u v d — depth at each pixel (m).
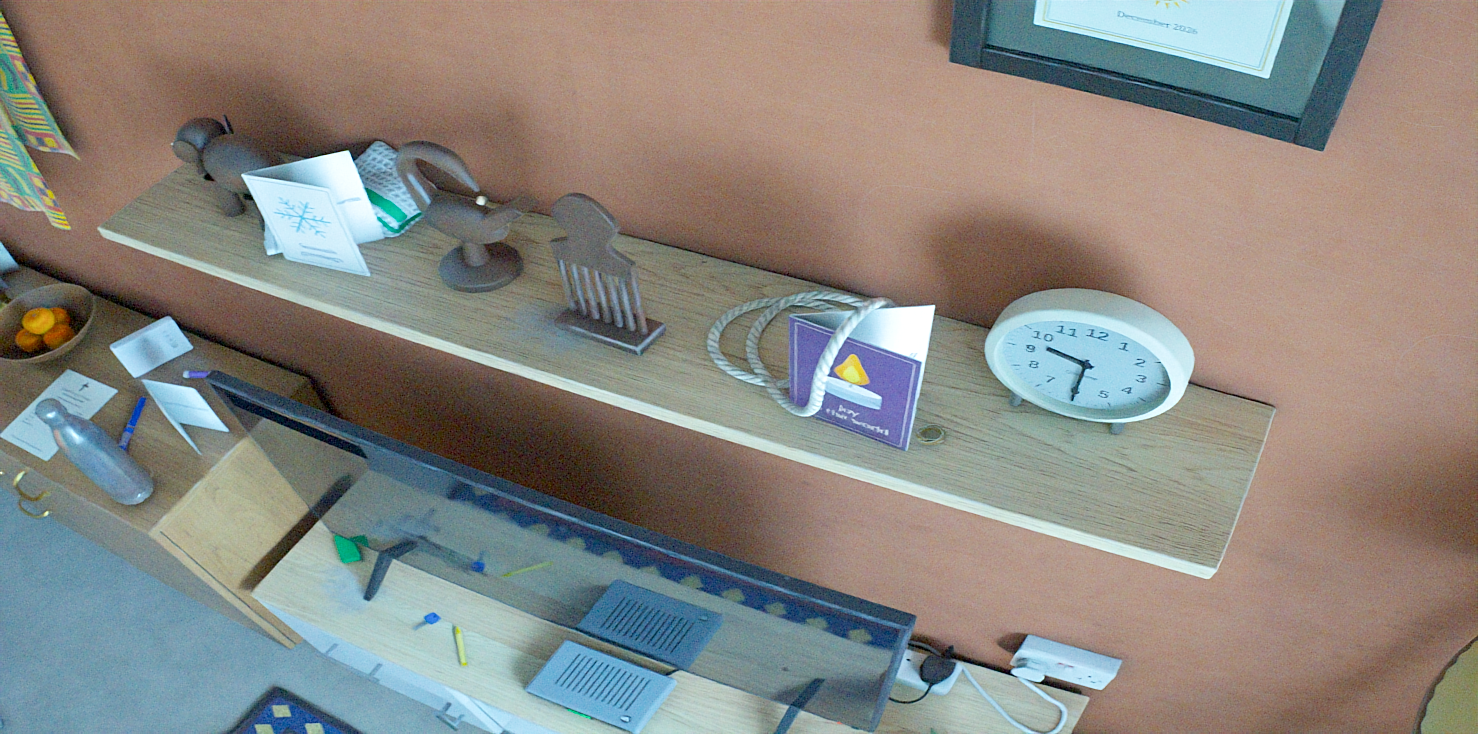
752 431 0.951
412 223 1.163
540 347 1.030
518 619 1.817
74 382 1.857
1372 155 0.689
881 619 1.168
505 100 1.037
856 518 1.475
